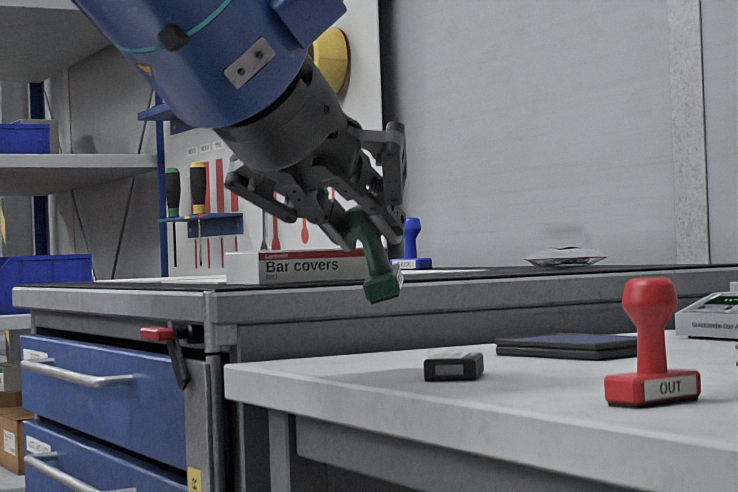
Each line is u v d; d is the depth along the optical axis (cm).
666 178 149.7
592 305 124.4
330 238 92.4
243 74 73.9
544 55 169.9
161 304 117.5
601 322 124.8
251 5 72.6
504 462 75.4
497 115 180.0
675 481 57.2
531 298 120.6
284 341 109.3
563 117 166.6
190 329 112.3
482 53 182.8
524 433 67.3
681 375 68.6
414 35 199.4
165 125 286.6
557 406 69.2
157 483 120.6
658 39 150.2
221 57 72.8
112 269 341.9
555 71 167.8
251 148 80.0
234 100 75.1
